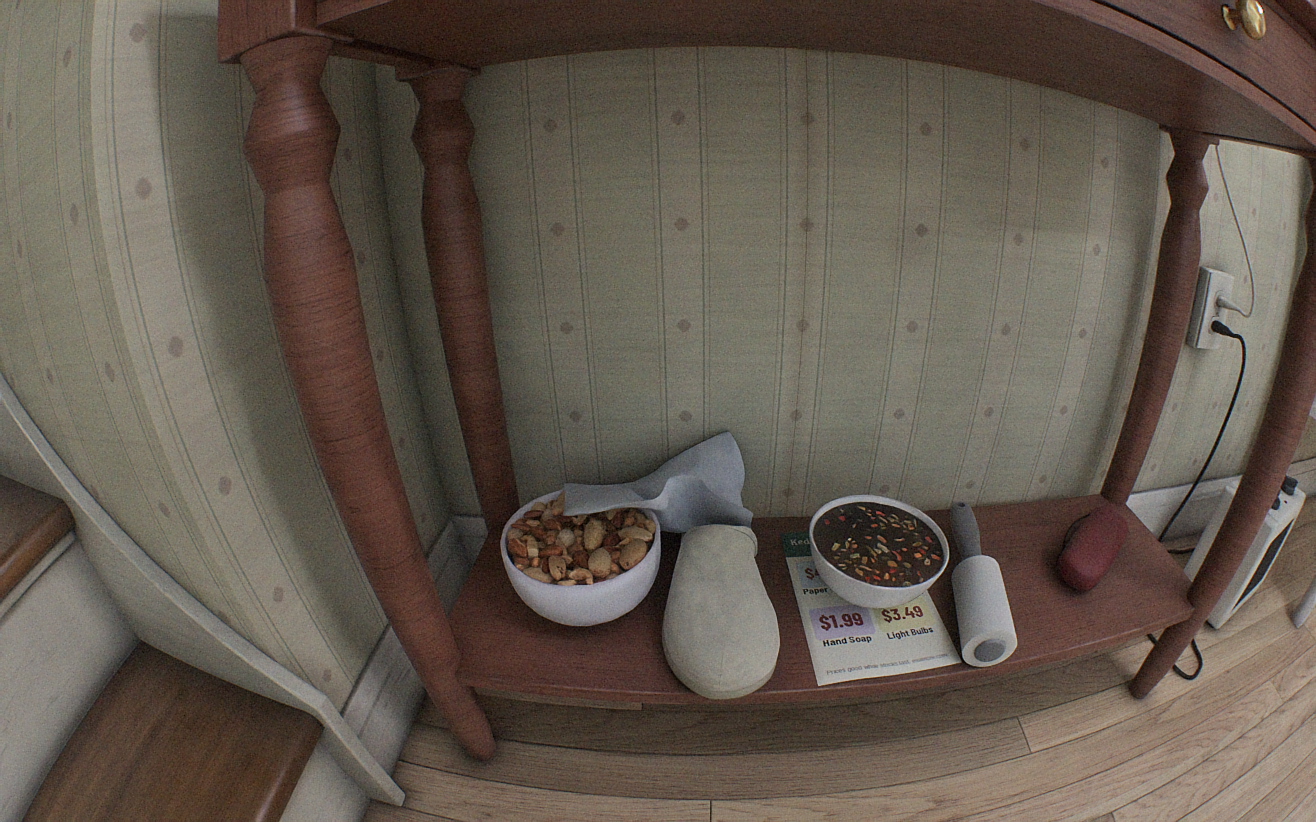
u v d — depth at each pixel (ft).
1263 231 1.403
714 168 1.690
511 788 1.515
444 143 1.429
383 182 1.756
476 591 1.710
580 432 2.144
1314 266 0.660
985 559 1.458
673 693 1.339
